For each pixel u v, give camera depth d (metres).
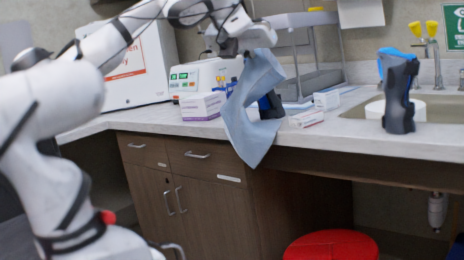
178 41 2.306
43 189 0.491
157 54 1.832
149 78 1.865
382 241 1.713
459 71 1.138
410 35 1.340
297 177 1.410
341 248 1.214
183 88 1.689
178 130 1.325
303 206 1.456
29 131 0.474
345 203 1.720
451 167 0.800
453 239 1.320
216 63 1.641
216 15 0.894
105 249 0.561
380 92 1.316
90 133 1.647
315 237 1.318
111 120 1.683
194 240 1.543
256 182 1.241
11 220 1.013
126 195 2.506
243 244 1.321
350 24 1.397
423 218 1.527
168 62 1.949
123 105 1.905
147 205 1.738
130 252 0.598
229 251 1.394
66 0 2.059
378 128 0.889
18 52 1.850
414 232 1.577
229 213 1.319
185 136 1.358
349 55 1.563
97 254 0.547
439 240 1.488
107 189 2.396
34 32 1.936
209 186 1.351
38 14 1.937
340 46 1.512
